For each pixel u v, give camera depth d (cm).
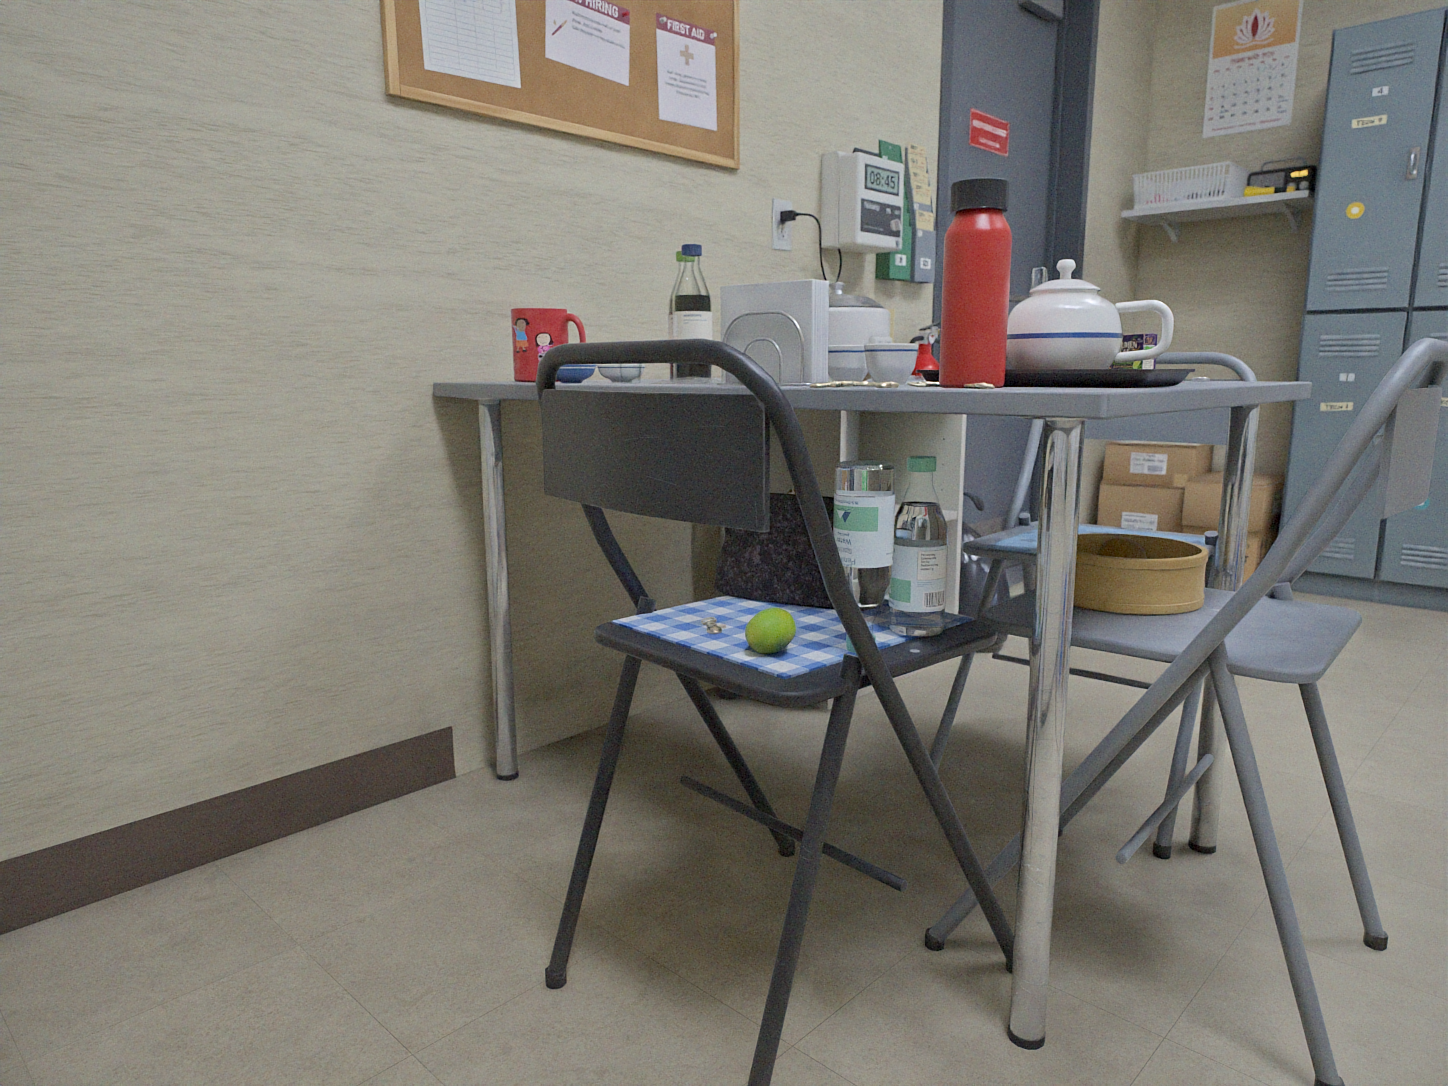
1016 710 215.4
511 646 176.4
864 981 120.4
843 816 164.8
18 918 132.5
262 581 151.1
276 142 144.4
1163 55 369.1
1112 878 144.5
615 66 186.5
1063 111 340.8
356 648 164.0
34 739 131.5
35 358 126.2
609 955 125.9
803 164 231.7
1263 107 348.2
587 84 182.4
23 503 127.2
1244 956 125.2
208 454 143.0
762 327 121.0
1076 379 104.5
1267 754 190.5
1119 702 220.3
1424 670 242.7
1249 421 139.0
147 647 140.3
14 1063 106.7
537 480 186.8
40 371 126.8
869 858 150.6
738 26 208.2
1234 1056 107.1
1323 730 126.8
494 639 174.4
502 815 165.6
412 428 166.3
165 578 140.9
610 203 191.1
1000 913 116.2
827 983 120.0
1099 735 200.6
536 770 184.1
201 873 146.8
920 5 257.9
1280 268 352.0
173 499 140.3
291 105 145.3
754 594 126.4
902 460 251.0
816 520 85.9
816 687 93.3
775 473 215.7
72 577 132.4
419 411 166.9
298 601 155.7
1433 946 127.3
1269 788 175.1
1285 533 94.3
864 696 224.9
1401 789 174.5
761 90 218.0
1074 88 337.0
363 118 153.4
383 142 156.3
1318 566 320.2
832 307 208.8
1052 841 103.7
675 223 204.3
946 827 107.2
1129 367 148.2
